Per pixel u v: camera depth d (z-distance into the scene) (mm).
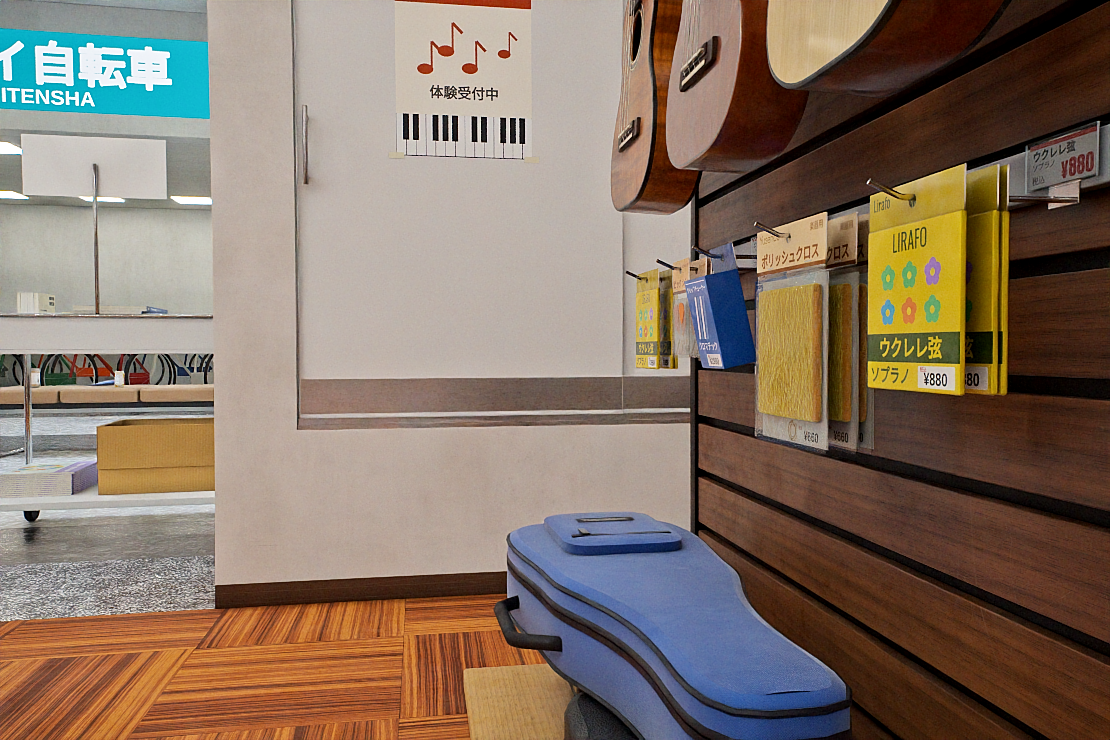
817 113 853
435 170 2318
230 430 2225
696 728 586
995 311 457
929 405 669
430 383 2326
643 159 964
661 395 2452
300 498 2255
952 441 641
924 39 484
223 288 2216
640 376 2441
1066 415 531
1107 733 505
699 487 1216
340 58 2274
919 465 683
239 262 2220
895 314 515
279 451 2245
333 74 2272
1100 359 505
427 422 2321
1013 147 582
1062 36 535
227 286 2217
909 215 502
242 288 2223
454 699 1643
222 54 2205
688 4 825
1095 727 513
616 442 2384
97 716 1590
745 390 1042
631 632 729
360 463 2277
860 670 778
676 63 854
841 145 805
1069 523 530
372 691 1685
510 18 2341
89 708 1626
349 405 2294
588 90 2379
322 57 2267
